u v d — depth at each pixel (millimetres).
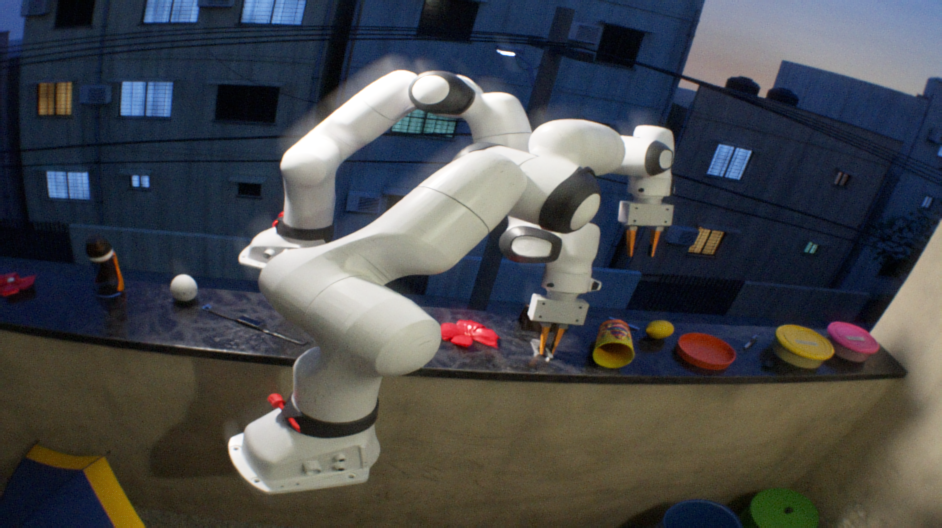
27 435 1200
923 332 1304
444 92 1033
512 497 1468
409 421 1220
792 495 1531
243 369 1089
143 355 1049
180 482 1338
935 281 1286
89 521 863
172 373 1084
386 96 1121
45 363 1045
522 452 1331
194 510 1438
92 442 1219
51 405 1128
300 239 1309
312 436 746
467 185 691
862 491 1351
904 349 1365
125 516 898
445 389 1166
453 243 685
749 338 1390
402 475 1354
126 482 1338
